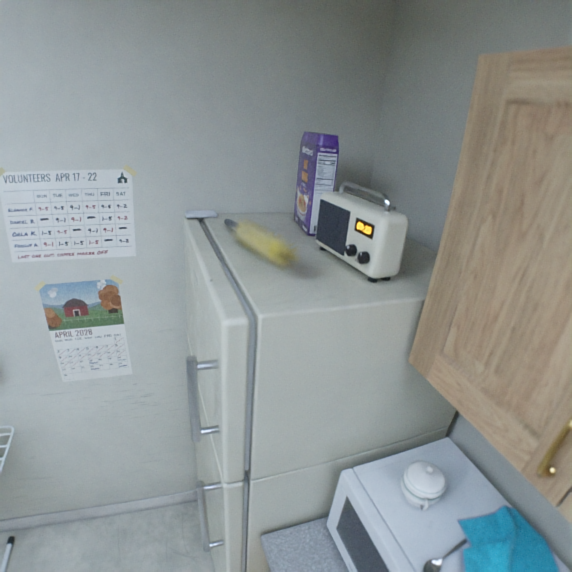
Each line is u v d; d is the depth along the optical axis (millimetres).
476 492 799
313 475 903
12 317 1177
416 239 1205
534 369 502
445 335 686
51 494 1575
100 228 1162
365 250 785
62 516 1646
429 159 1105
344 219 836
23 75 896
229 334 629
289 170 1298
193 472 1814
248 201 1298
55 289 1192
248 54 1080
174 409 1591
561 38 662
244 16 1024
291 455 834
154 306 1350
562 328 457
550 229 464
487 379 594
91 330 1302
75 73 942
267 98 1162
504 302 549
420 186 1160
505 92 500
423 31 1042
